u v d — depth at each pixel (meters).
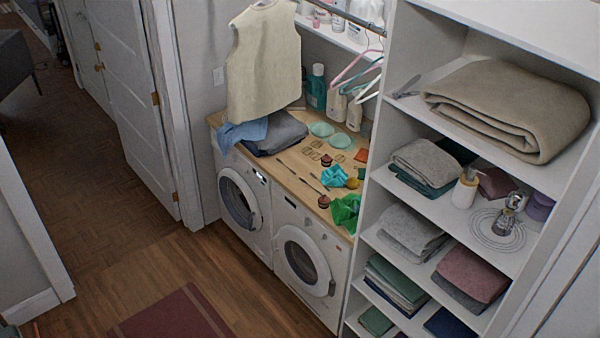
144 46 2.468
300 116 2.838
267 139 2.567
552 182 1.195
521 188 1.566
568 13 1.205
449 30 1.567
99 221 3.355
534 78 1.419
